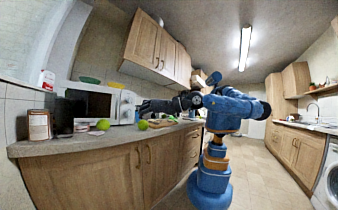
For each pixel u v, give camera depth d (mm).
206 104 243
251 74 1946
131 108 538
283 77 1084
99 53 615
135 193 371
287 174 572
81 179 198
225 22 769
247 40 875
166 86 1321
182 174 803
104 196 248
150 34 712
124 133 359
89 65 566
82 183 198
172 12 758
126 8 673
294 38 507
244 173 888
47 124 146
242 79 2414
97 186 237
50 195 105
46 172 120
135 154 391
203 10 683
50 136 153
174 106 270
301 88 689
